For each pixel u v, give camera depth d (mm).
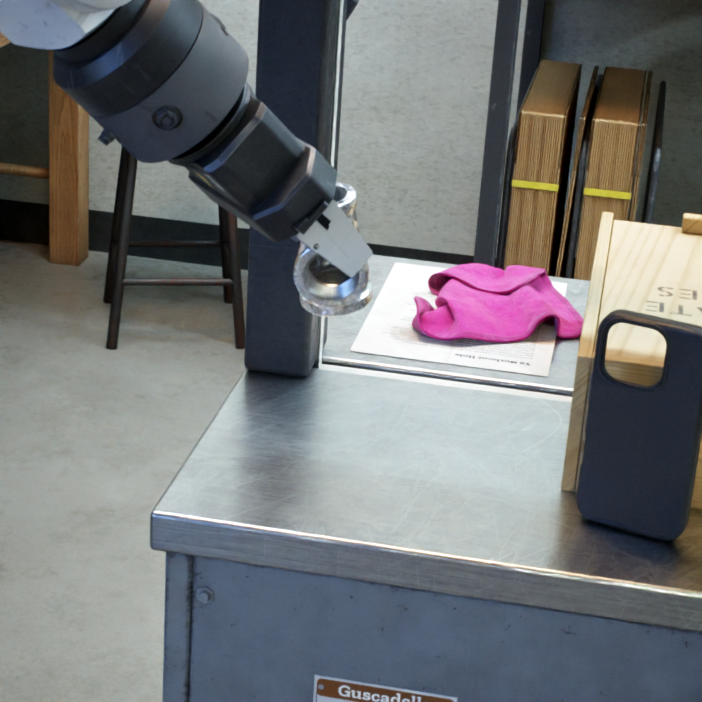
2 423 2996
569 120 3030
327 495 1165
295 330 1337
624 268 1354
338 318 1482
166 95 897
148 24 880
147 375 3235
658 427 1105
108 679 2272
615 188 2888
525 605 1098
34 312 3504
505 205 2937
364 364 1393
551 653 1113
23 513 2691
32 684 2249
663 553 1117
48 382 3175
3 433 2958
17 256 3818
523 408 1325
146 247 3856
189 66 897
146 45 880
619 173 2878
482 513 1154
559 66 3238
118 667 2300
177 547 1132
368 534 1116
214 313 3564
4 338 3363
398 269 1610
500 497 1179
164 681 1181
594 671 1111
